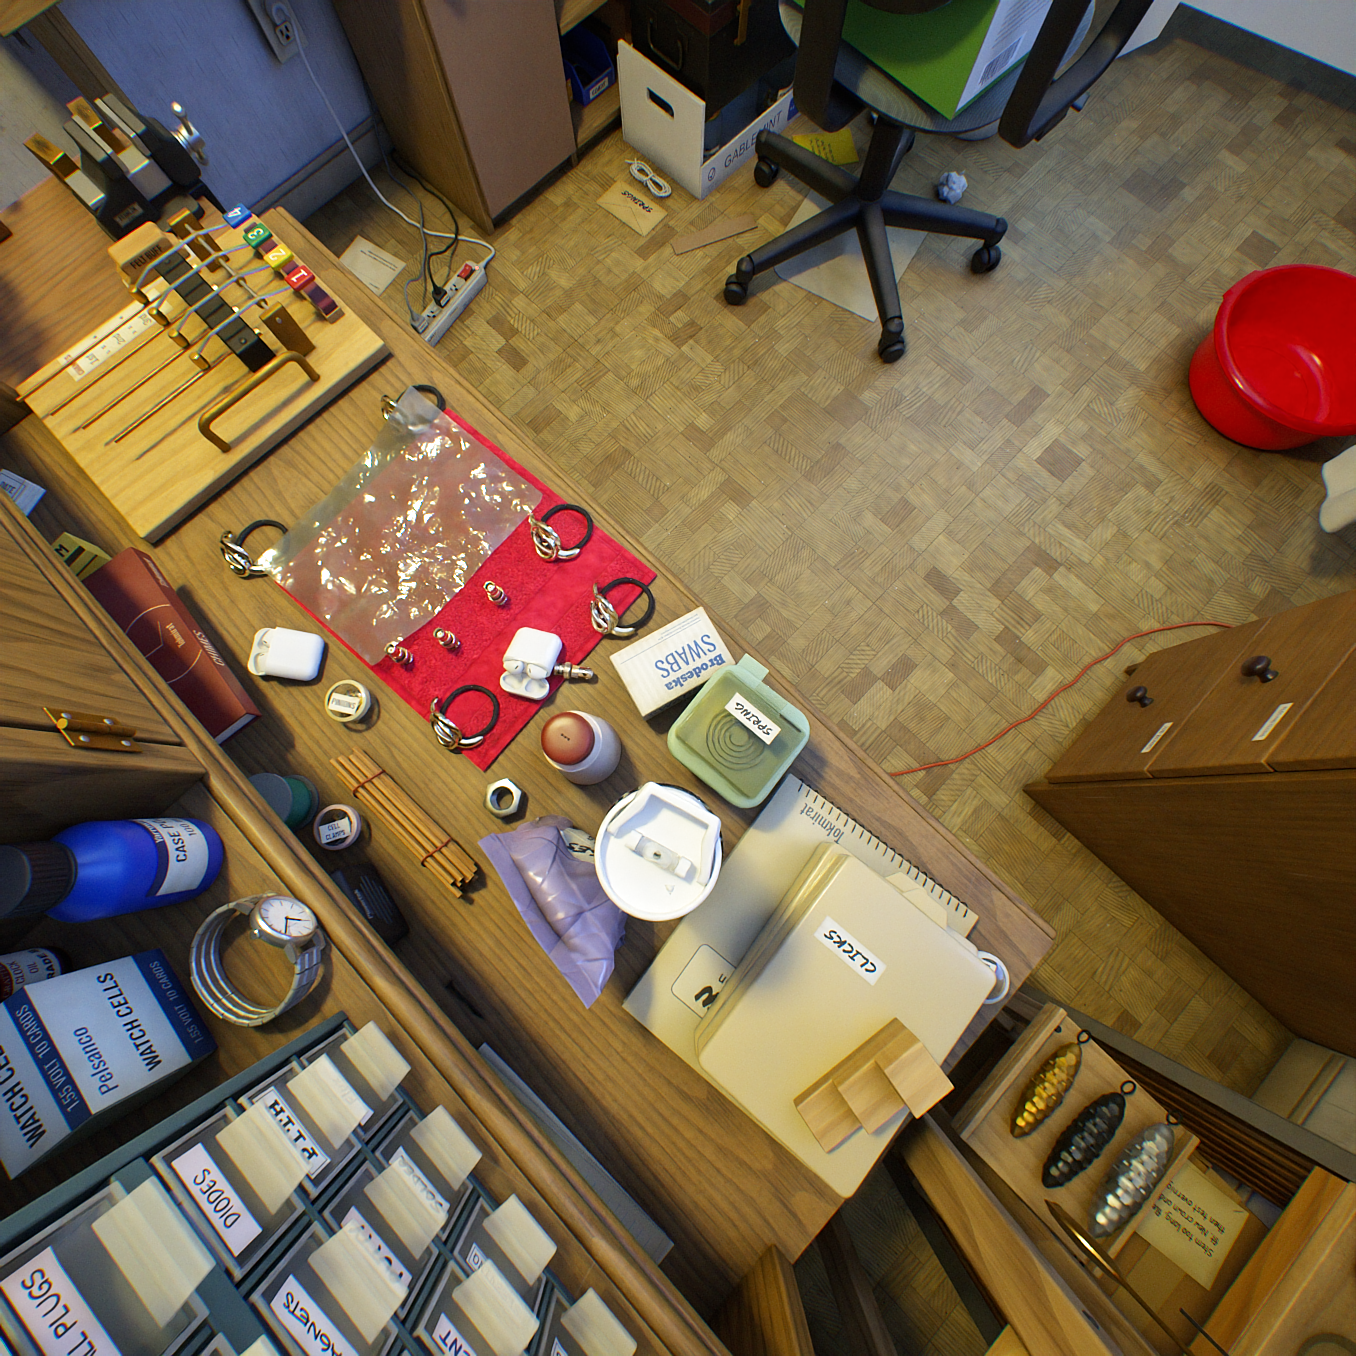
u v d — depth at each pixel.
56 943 0.346
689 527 1.318
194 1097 0.329
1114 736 1.018
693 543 1.310
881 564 1.293
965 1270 0.771
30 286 0.681
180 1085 0.330
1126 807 0.960
